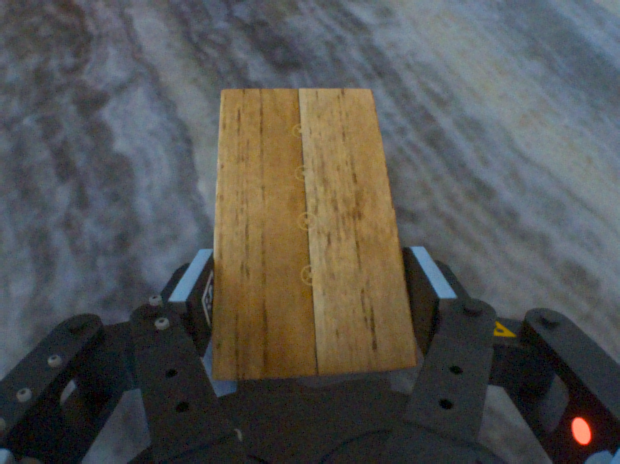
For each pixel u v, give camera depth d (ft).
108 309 0.458
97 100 0.586
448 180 0.568
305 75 0.632
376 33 0.689
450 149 0.592
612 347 0.480
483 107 0.634
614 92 0.688
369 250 0.421
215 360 0.364
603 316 0.497
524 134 0.618
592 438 0.206
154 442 0.171
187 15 0.678
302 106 0.496
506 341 0.284
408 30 0.700
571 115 0.647
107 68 0.615
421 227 0.533
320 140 0.475
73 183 0.524
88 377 0.283
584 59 0.719
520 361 0.282
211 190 0.534
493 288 0.504
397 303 0.399
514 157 0.596
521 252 0.528
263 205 0.434
